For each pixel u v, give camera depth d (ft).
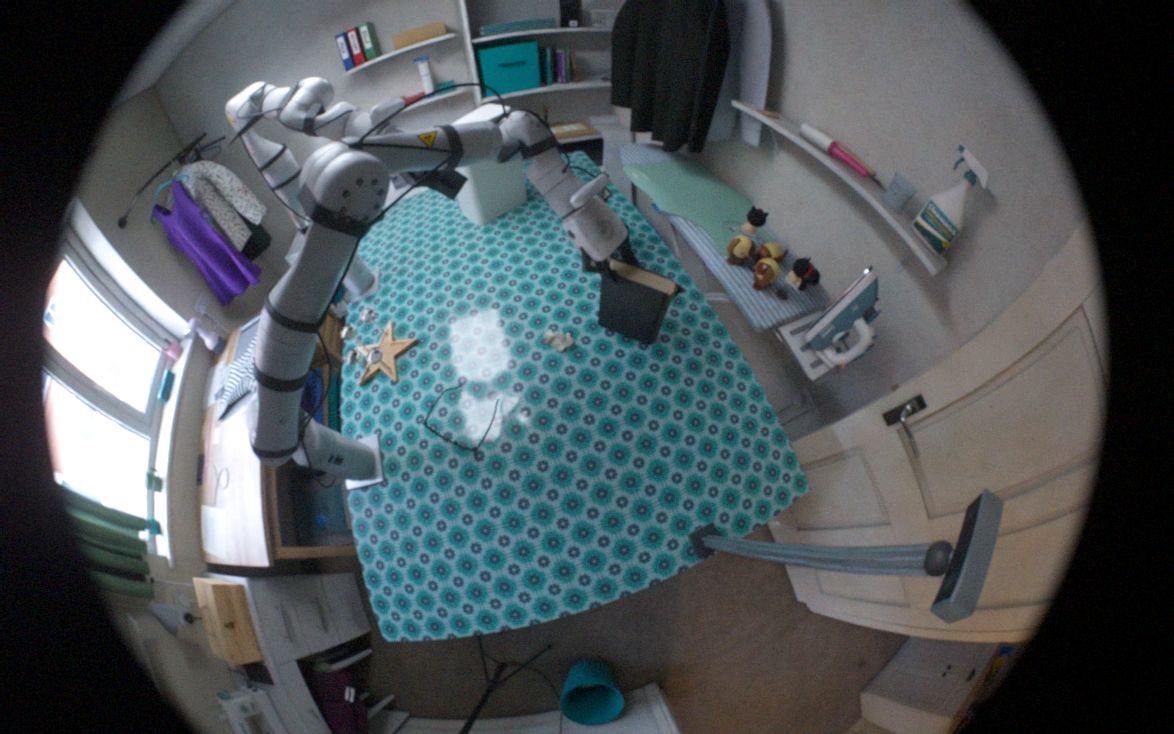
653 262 2.840
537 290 2.689
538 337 2.458
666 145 2.985
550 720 2.345
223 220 2.347
